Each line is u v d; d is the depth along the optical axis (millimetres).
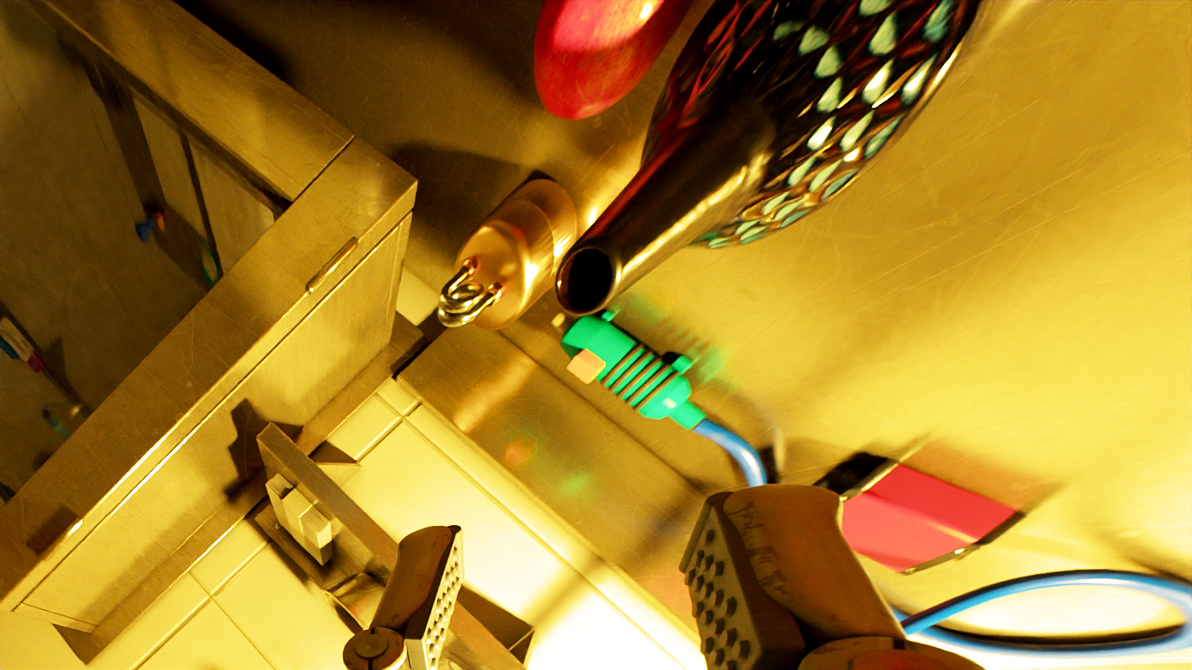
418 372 427
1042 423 214
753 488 62
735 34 172
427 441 434
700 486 367
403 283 451
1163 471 198
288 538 446
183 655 474
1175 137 152
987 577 269
